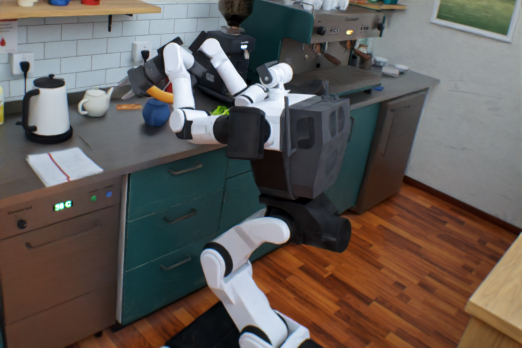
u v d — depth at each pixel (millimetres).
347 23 2523
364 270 2639
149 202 1811
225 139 1385
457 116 3393
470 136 3337
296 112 1398
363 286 2505
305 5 2407
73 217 1617
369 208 3225
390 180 3323
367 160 3051
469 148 3351
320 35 2385
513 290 1188
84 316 1792
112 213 1727
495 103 3178
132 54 2254
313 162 1391
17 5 1710
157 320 2115
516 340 1059
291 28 2387
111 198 1701
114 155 1716
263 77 1489
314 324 2203
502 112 3149
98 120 1993
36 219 1509
